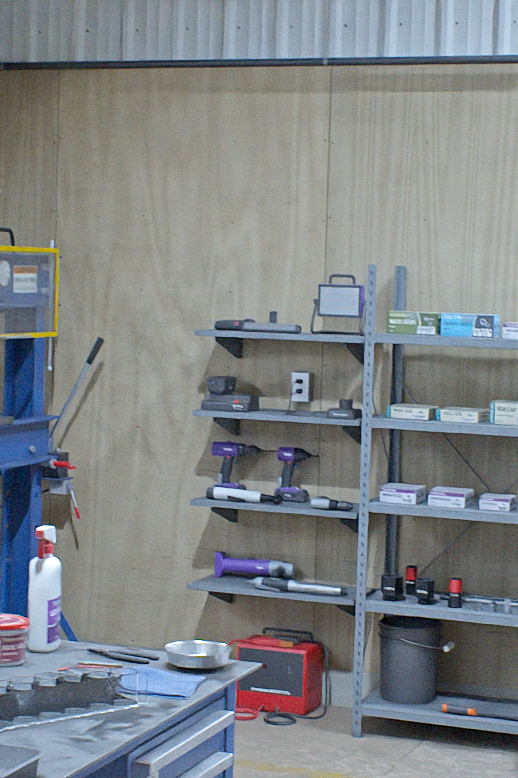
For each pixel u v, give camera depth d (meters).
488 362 6.791
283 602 7.151
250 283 7.125
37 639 3.900
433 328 6.543
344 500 7.032
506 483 6.792
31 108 7.436
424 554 6.926
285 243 7.062
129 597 7.399
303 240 7.033
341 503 6.751
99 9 7.318
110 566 7.423
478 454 6.825
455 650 6.902
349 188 6.953
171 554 7.318
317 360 7.040
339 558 7.054
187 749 3.526
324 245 7.003
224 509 7.089
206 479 7.243
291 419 6.785
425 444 6.899
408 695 6.670
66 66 7.300
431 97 6.813
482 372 6.801
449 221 6.815
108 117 7.310
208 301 7.195
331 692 7.099
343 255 6.977
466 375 6.825
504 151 6.722
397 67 6.855
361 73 6.909
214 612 7.263
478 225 6.775
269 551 7.160
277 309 7.090
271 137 7.058
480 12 6.745
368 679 7.039
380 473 6.972
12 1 7.462
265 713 6.940
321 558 7.081
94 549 7.445
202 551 7.267
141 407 7.330
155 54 7.239
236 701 6.991
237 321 6.902
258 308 7.119
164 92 7.214
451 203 6.808
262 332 6.860
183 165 7.202
